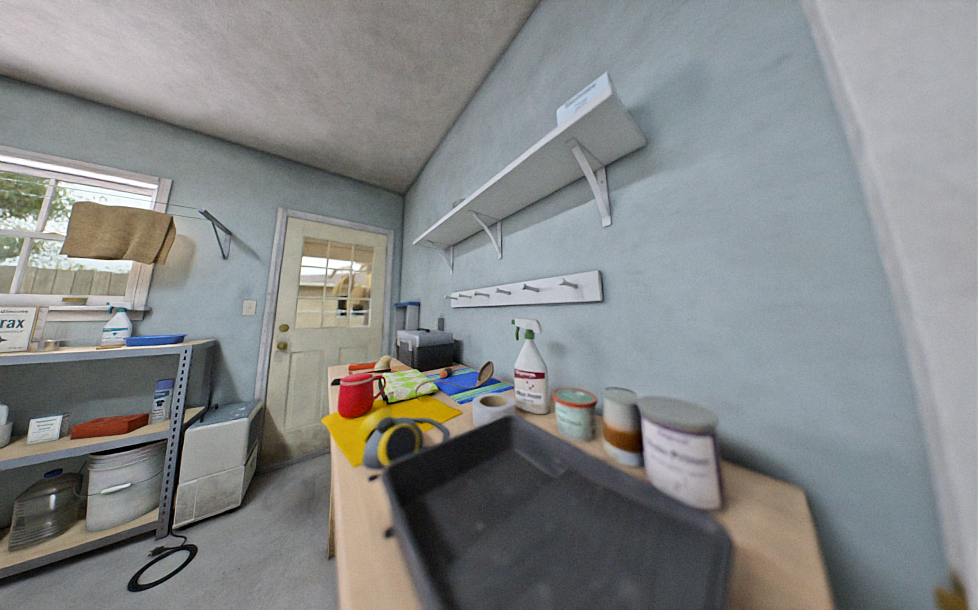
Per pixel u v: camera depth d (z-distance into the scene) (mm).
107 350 1003
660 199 519
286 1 879
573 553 213
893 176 186
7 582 790
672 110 510
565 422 482
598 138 528
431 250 1676
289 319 1717
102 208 1103
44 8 824
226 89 1229
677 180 495
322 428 1760
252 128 1507
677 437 313
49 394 1058
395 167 1976
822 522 313
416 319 1760
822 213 337
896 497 270
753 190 400
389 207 2324
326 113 1414
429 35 1017
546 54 856
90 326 1163
